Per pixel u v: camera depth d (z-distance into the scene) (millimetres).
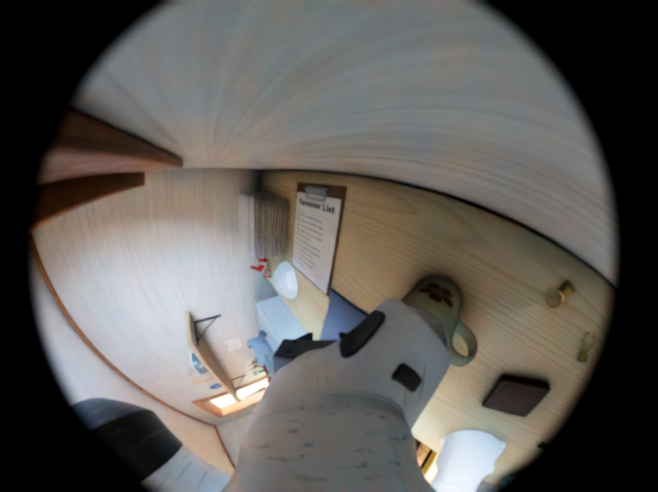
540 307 88
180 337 804
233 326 1105
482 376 149
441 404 205
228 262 898
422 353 64
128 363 485
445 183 133
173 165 150
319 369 65
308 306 588
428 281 219
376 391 54
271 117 61
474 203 176
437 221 219
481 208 160
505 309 137
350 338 80
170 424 618
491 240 154
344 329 437
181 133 67
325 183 413
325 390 52
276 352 121
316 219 461
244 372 1432
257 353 933
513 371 103
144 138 53
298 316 677
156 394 687
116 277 416
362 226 344
